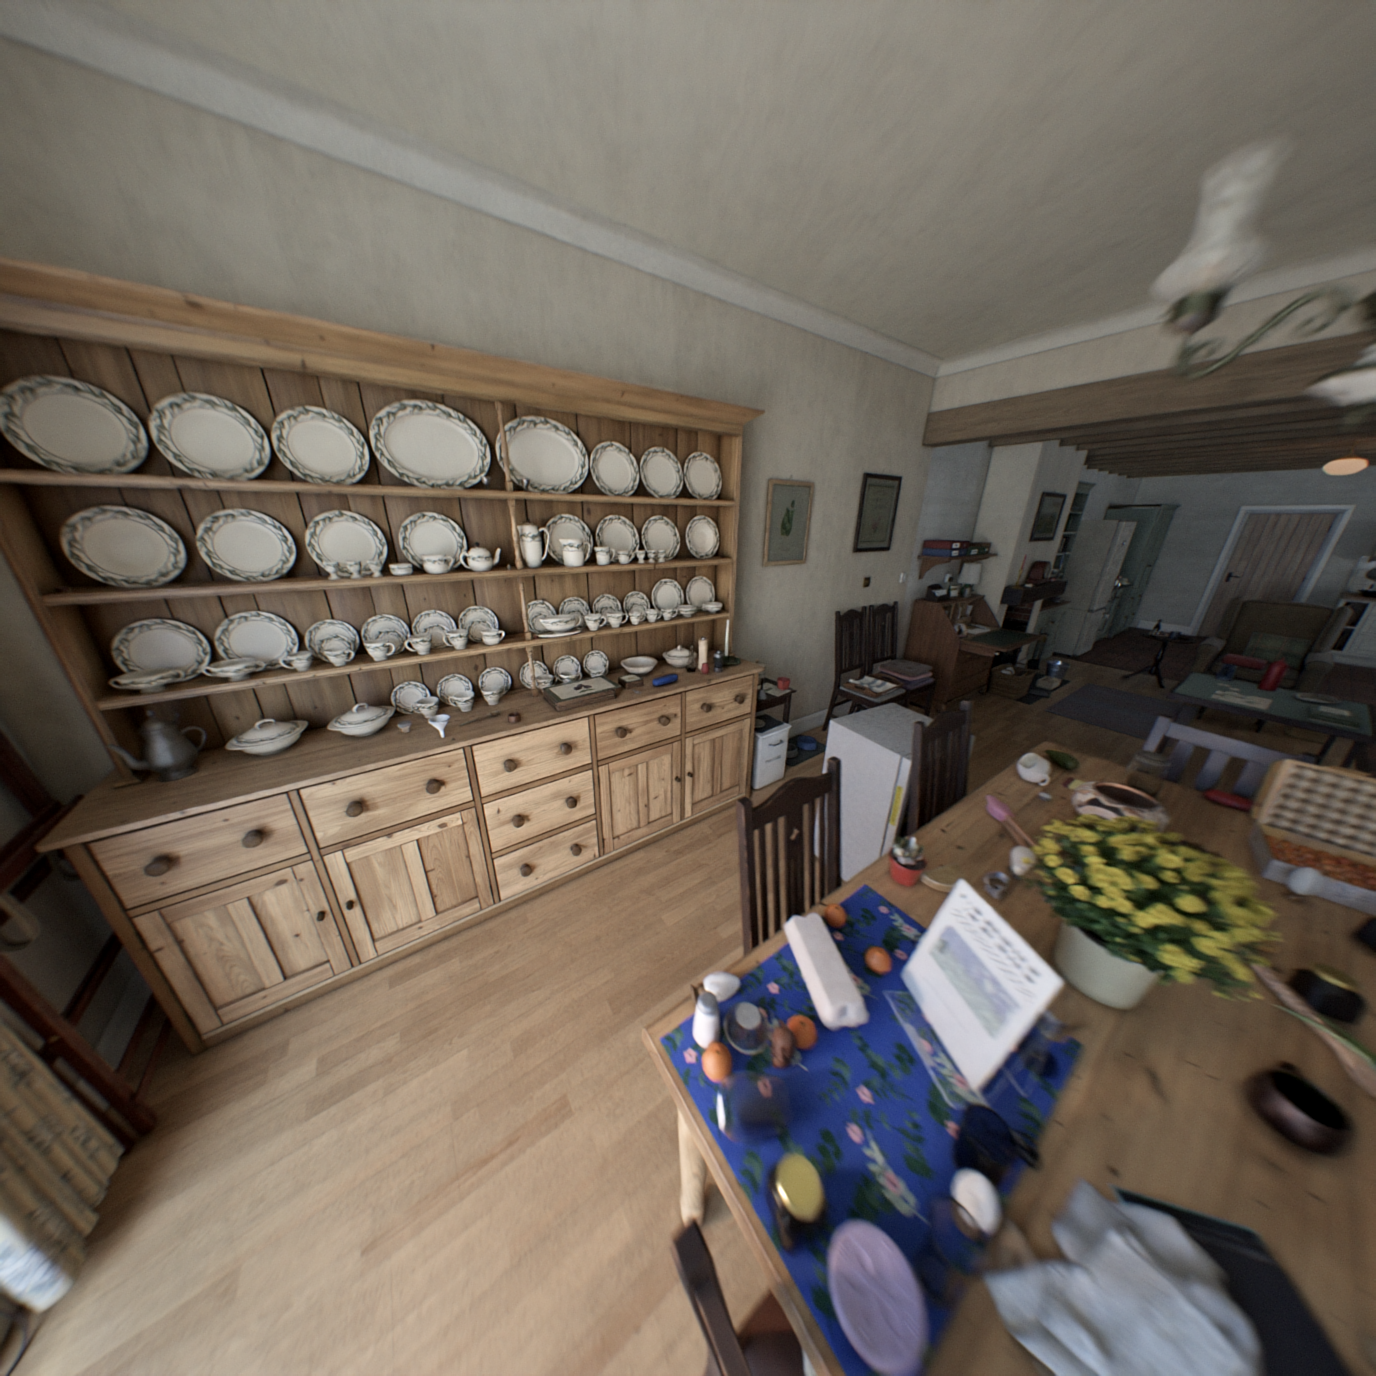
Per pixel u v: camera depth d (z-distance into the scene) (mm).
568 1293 1055
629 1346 988
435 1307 1035
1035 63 1185
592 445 2086
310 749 1629
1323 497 6125
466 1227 1152
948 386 3421
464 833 1854
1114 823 963
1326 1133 723
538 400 1753
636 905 2118
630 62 1192
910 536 3956
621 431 2145
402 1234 1140
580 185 1632
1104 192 1643
